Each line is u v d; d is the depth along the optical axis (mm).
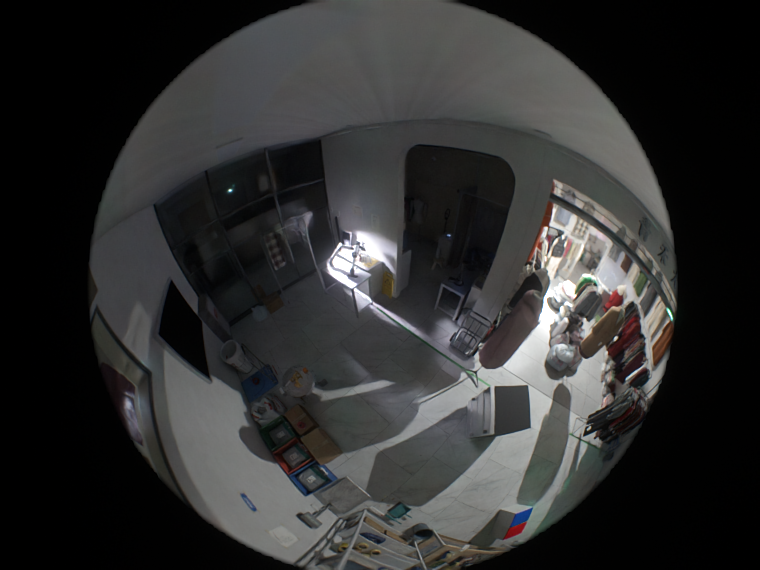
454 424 2044
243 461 864
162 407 384
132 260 538
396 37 139
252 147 1732
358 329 3410
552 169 948
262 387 2339
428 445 1849
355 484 1375
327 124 1617
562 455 948
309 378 2086
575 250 3392
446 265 4648
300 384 1987
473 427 1696
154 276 1025
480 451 1634
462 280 3137
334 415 2221
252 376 2458
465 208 3481
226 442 894
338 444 1881
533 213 1352
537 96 237
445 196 4646
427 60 266
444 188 4518
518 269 1784
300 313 3700
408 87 577
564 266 4262
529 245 1552
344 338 3261
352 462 1681
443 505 1044
